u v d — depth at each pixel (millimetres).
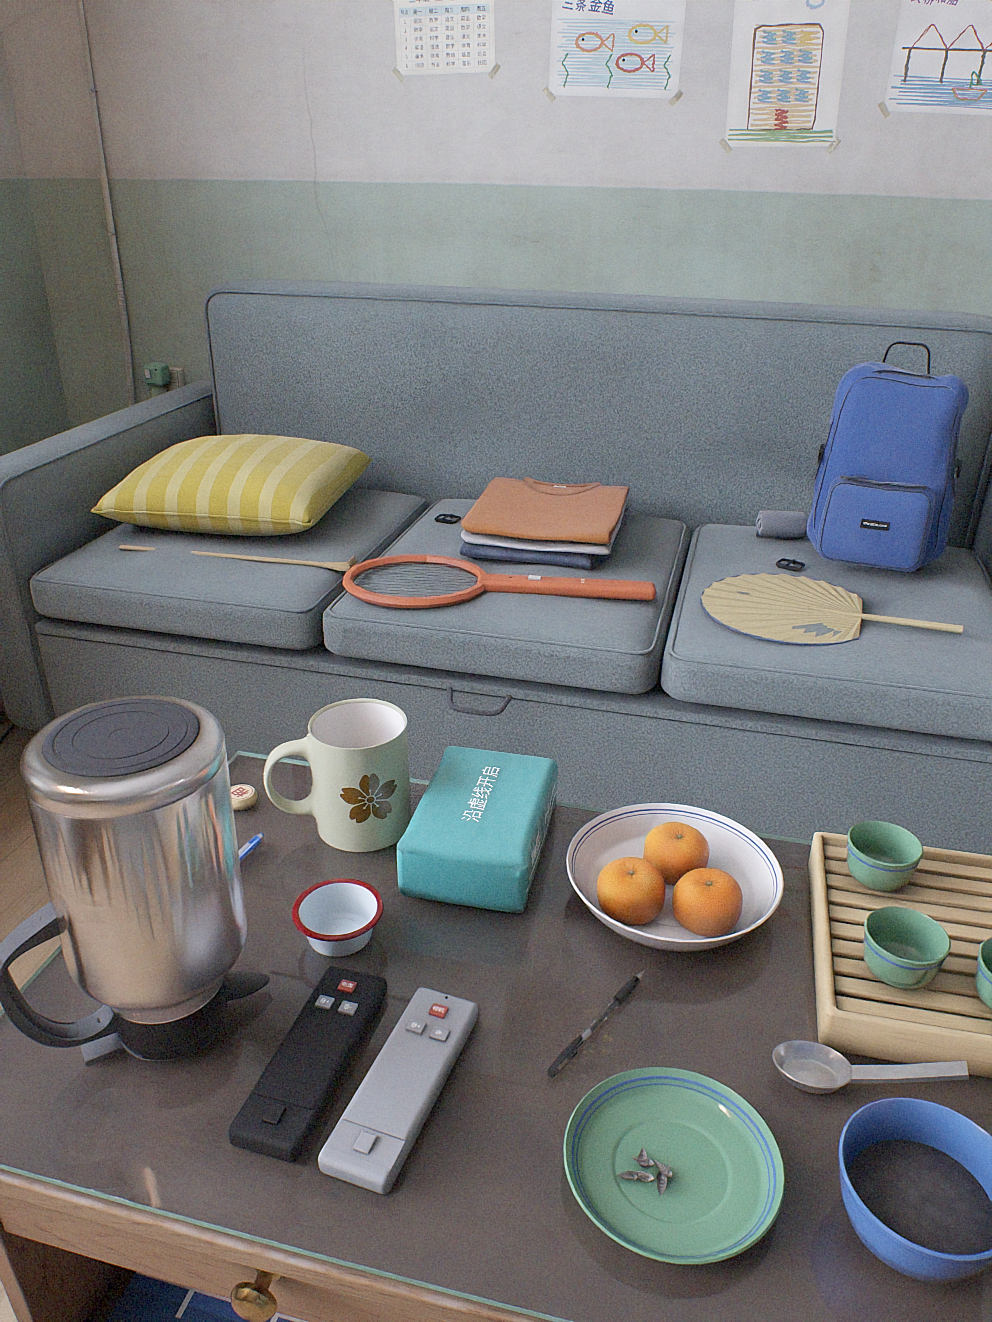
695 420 1966
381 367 2088
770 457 1966
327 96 2067
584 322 1954
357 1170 652
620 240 2055
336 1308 696
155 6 2067
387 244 2175
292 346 2116
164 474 1813
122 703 696
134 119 2185
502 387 2045
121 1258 742
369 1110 693
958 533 1965
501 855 876
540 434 2072
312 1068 724
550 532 1714
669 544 1875
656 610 1615
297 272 2252
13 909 1545
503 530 1712
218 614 1630
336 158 2119
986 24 1738
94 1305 916
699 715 1512
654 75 1904
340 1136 675
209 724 677
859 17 1781
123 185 2259
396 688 1633
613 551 1812
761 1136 682
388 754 941
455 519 1952
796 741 1497
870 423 1658
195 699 1750
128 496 1794
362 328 2065
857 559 1702
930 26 1760
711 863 959
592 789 1627
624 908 864
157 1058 741
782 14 1808
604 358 1968
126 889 637
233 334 2142
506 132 2015
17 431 2394
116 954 661
